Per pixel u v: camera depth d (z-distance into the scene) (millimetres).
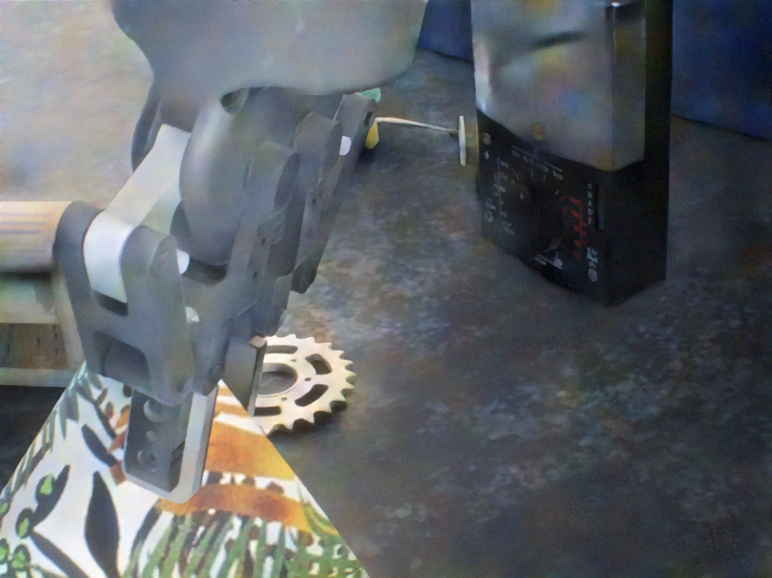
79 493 399
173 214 335
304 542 392
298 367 597
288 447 557
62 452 408
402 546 502
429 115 822
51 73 927
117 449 397
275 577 396
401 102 841
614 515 508
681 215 699
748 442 539
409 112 828
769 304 623
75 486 400
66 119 857
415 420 567
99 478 397
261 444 386
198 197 320
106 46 963
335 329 629
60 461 407
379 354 610
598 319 622
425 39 905
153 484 377
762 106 756
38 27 1012
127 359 340
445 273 665
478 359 601
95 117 856
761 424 548
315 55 308
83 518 397
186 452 375
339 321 635
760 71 747
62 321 582
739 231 682
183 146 317
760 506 506
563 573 484
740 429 546
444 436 556
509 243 674
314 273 406
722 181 728
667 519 504
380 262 678
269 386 594
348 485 534
